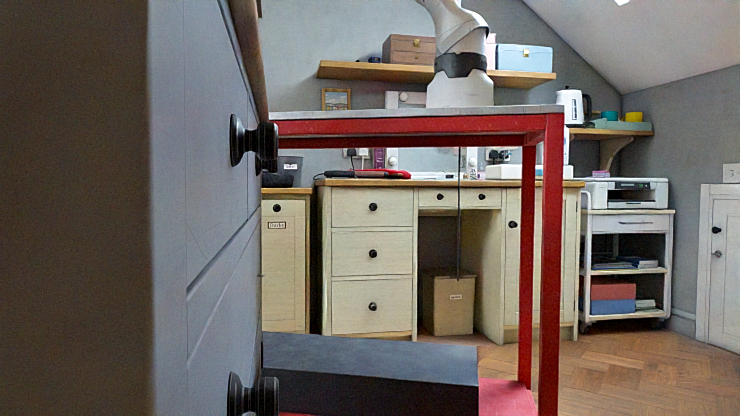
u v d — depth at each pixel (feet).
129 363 0.378
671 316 7.864
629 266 7.723
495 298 7.187
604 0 7.350
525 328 3.992
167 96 0.430
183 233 0.501
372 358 3.675
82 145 0.364
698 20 6.572
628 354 6.741
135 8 0.367
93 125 0.365
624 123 8.032
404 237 6.712
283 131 3.160
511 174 7.169
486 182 6.851
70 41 0.359
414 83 8.268
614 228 7.497
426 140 4.103
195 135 0.596
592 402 5.236
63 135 0.361
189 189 0.554
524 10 8.602
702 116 7.333
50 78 0.358
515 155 8.692
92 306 0.370
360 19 8.038
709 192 7.169
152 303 0.383
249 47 1.318
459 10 3.342
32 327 0.363
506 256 7.026
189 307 0.541
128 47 0.367
